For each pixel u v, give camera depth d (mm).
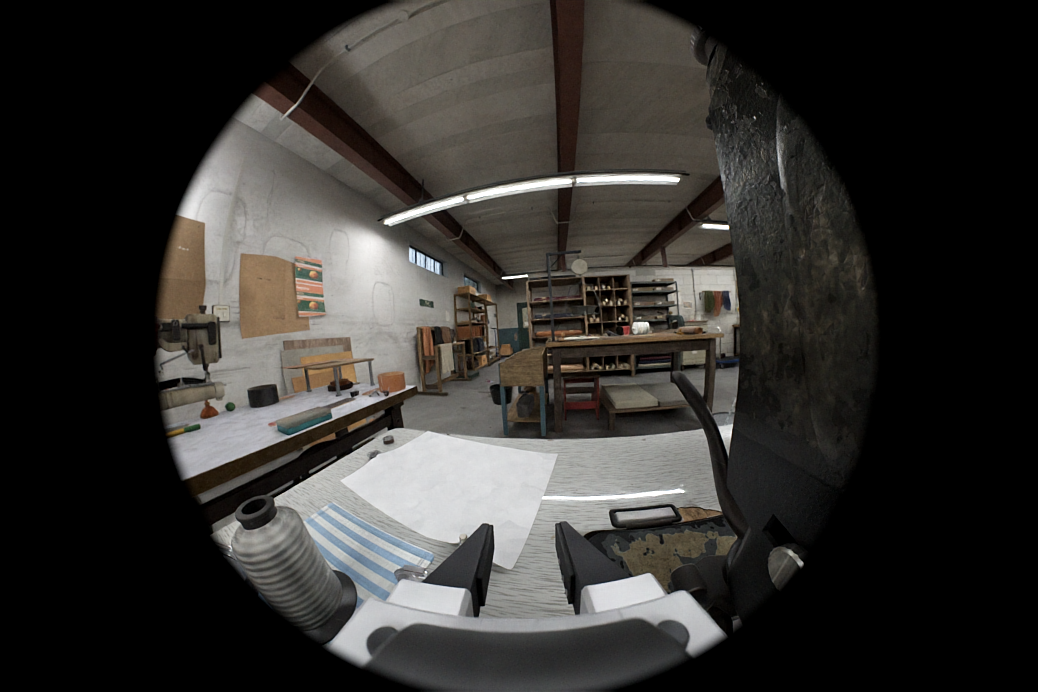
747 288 54
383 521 184
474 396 3154
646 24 539
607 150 1816
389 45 644
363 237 2281
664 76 877
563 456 323
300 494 193
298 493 194
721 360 3275
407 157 1746
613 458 298
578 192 2664
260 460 266
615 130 1528
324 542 134
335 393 738
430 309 3915
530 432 1899
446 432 1953
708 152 1538
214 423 318
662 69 825
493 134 1620
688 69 759
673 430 1565
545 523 191
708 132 1285
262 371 1168
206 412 336
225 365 883
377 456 307
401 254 3059
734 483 55
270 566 53
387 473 276
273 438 323
